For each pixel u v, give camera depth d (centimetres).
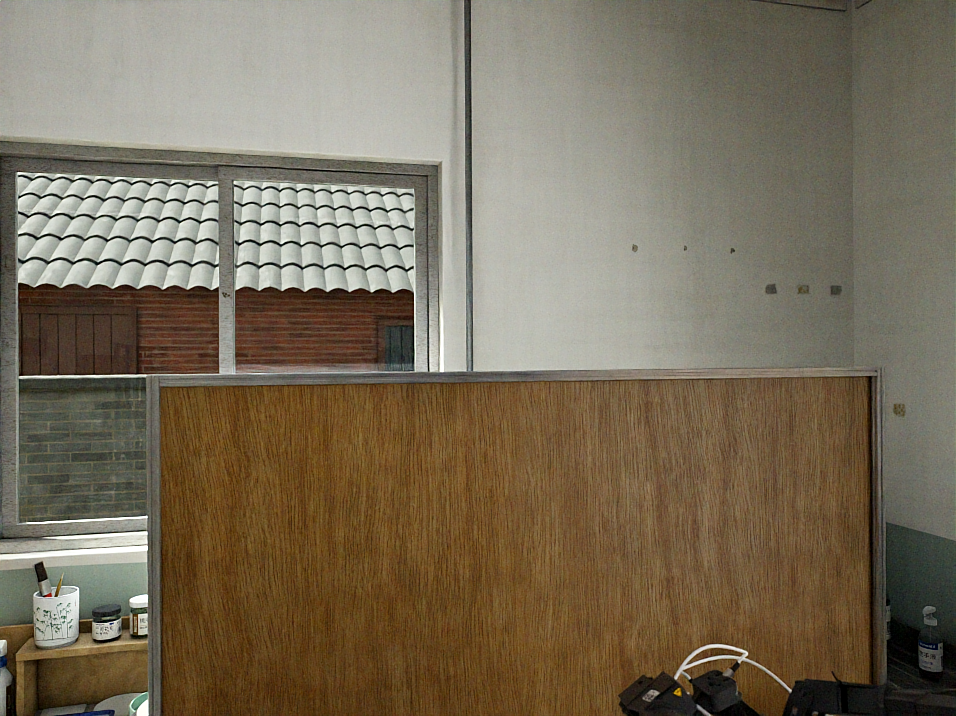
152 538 129.7
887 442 246.3
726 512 159.9
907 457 238.5
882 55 247.4
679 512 157.1
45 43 199.9
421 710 143.1
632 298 240.3
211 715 133.5
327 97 217.5
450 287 226.0
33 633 196.2
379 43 221.2
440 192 227.6
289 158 220.3
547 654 149.6
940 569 226.8
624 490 153.9
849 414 167.9
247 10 212.3
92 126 202.6
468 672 145.4
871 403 169.1
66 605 189.5
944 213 224.8
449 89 226.2
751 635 161.4
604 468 152.8
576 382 151.4
